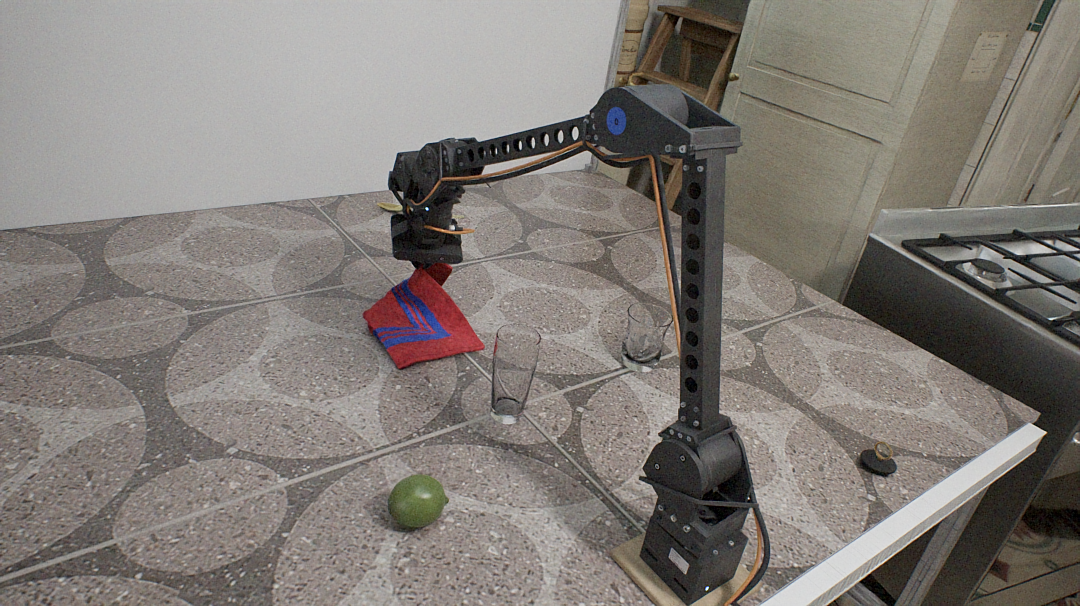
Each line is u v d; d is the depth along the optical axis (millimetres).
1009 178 2525
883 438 1226
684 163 758
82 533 831
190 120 1483
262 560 834
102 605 760
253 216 1589
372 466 988
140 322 1193
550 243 1703
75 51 1318
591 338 1362
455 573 857
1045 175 2673
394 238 1186
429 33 1703
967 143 2532
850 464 1152
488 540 907
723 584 891
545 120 2030
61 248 1355
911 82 2159
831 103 2358
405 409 1102
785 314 1569
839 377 1376
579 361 1288
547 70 1955
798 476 1106
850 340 1511
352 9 1572
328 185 1729
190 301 1267
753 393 1284
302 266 1432
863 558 984
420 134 1813
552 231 1766
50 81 1317
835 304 1650
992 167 2539
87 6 1298
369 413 1081
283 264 1427
